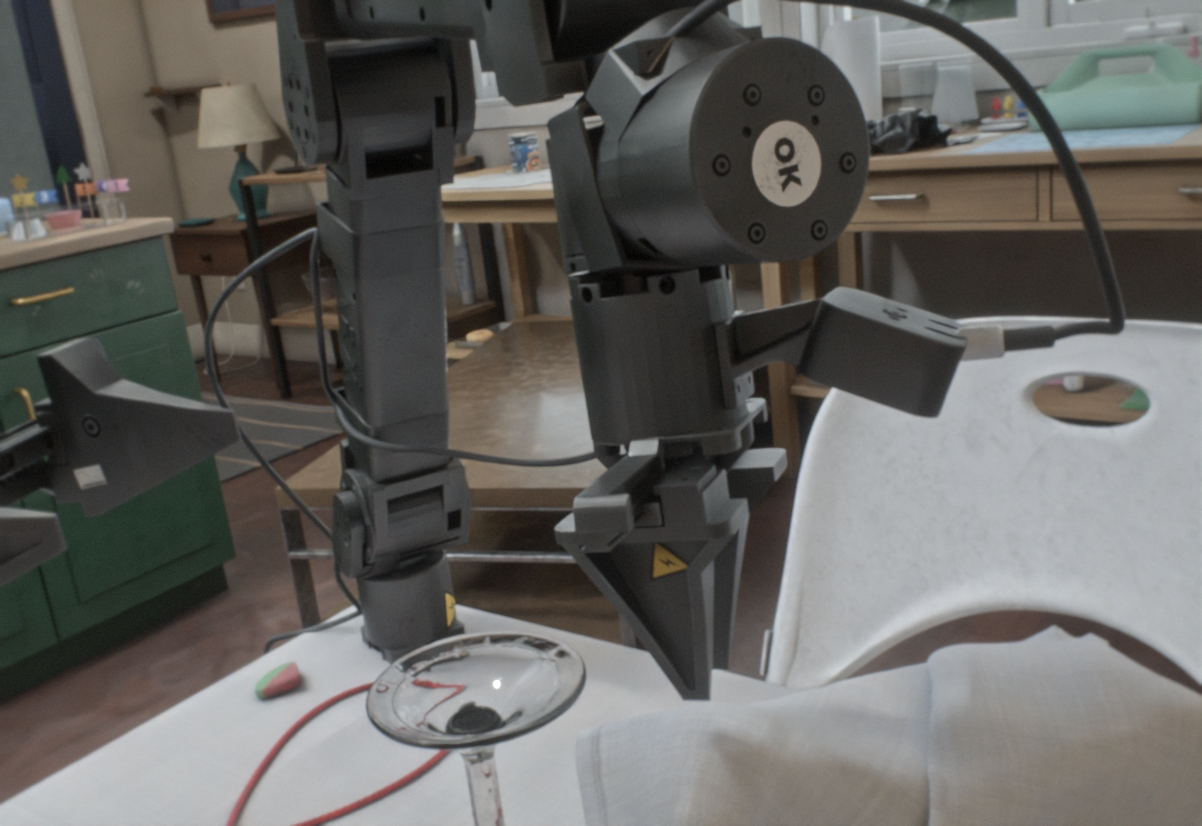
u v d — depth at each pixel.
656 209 0.352
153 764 0.708
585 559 0.412
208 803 0.663
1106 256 0.365
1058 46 2.982
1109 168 2.443
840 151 0.350
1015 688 0.501
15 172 2.752
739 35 0.367
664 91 0.348
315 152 0.603
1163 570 0.972
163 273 2.570
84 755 2.186
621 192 0.365
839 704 0.508
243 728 0.735
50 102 4.705
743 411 0.420
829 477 1.112
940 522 1.075
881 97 3.241
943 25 0.341
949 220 2.665
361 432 0.714
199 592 2.769
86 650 2.558
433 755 0.682
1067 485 1.026
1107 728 0.475
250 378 4.834
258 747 0.712
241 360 5.169
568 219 0.405
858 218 2.788
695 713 0.453
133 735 0.742
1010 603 1.032
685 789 0.426
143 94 5.017
